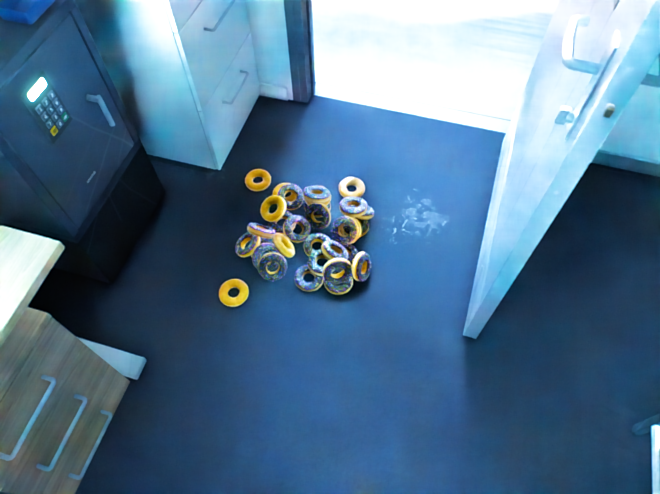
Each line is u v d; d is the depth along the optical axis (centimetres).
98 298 178.8
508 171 168.3
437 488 146.1
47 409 120.5
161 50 155.6
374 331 171.4
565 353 166.7
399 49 247.1
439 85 233.6
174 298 178.5
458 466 149.1
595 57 90.1
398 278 181.8
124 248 184.0
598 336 169.6
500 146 213.9
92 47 142.6
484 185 203.2
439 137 216.8
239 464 150.0
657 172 203.1
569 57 83.7
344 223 183.5
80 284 181.7
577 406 157.7
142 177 184.4
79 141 147.0
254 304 177.0
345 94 231.0
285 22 195.4
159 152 203.3
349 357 166.8
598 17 96.1
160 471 149.1
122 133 166.3
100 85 149.9
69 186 147.4
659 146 193.8
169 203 200.0
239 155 212.6
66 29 131.5
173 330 172.3
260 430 155.0
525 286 179.7
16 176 129.8
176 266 185.2
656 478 134.0
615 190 201.4
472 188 202.5
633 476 147.0
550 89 129.1
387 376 163.4
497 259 140.0
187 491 146.3
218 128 191.0
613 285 179.5
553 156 103.3
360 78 236.5
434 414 157.0
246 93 209.2
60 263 178.8
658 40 69.8
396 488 146.3
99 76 148.5
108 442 153.5
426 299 177.4
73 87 139.2
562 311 174.5
